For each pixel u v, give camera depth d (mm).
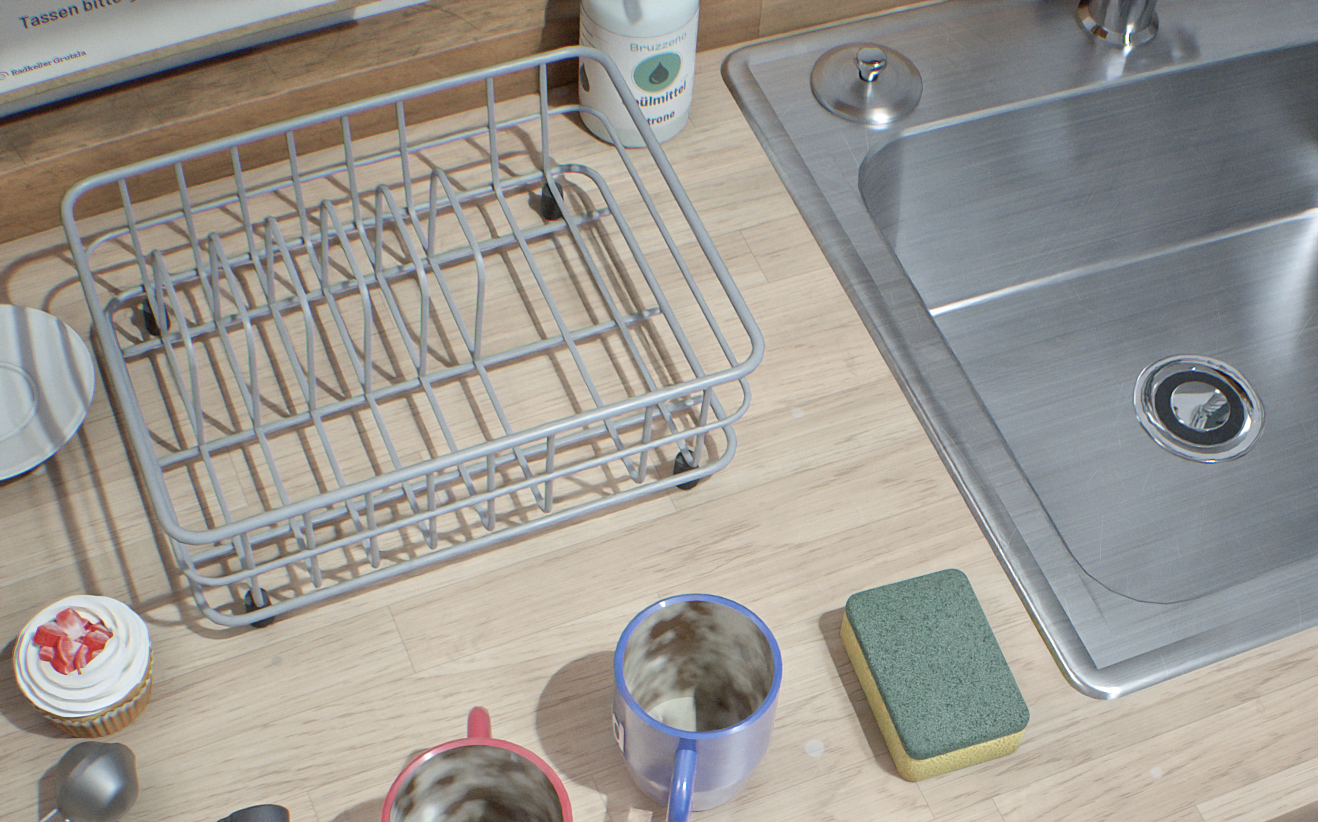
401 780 884
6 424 1037
